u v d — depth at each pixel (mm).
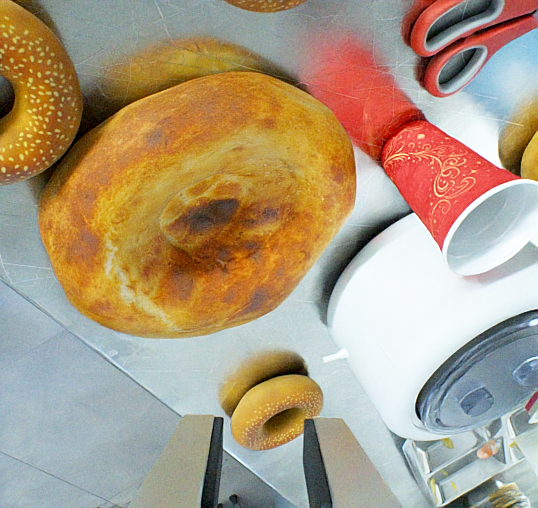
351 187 436
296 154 399
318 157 406
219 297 453
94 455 2183
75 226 361
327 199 438
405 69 439
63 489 2242
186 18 352
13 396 1825
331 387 693
